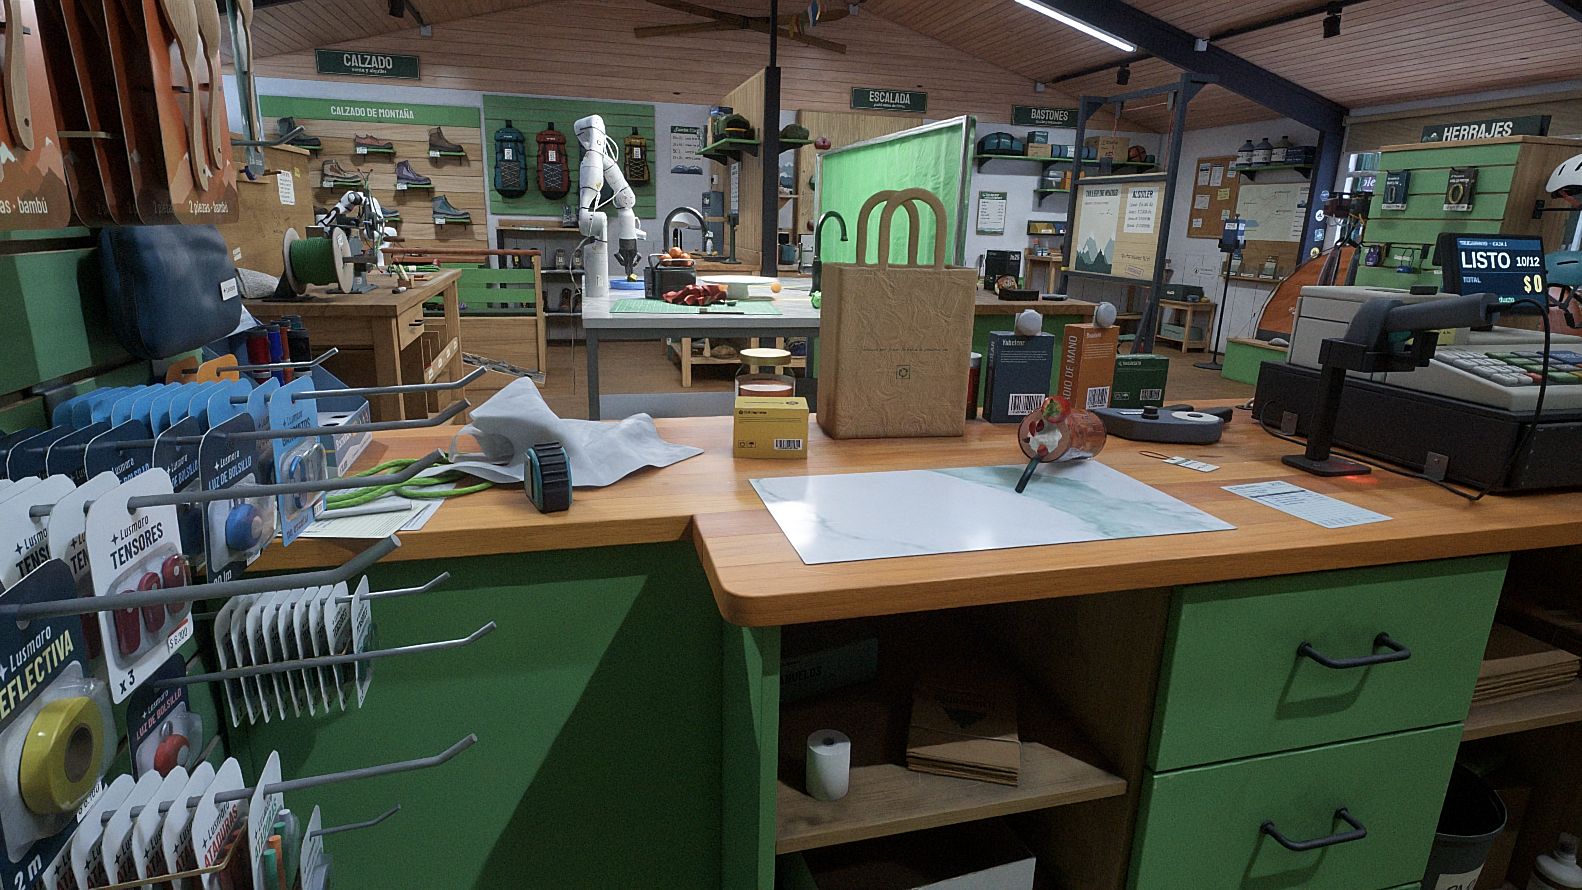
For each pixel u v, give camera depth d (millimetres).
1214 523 908
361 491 903
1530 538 941
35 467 497
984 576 762
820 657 1069
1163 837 935
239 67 721
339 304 2694
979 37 7657
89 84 464
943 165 3023
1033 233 8842
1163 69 7120
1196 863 960
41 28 453
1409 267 3365
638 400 4480
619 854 1017
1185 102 4564
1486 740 1487
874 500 951
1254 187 7745
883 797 892
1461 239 1253
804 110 7821
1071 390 1379
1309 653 902
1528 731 1419
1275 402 1351
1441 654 977
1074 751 979
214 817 491
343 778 510
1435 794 1043
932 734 964
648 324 2695
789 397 1151
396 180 7159
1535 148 3063
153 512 434
